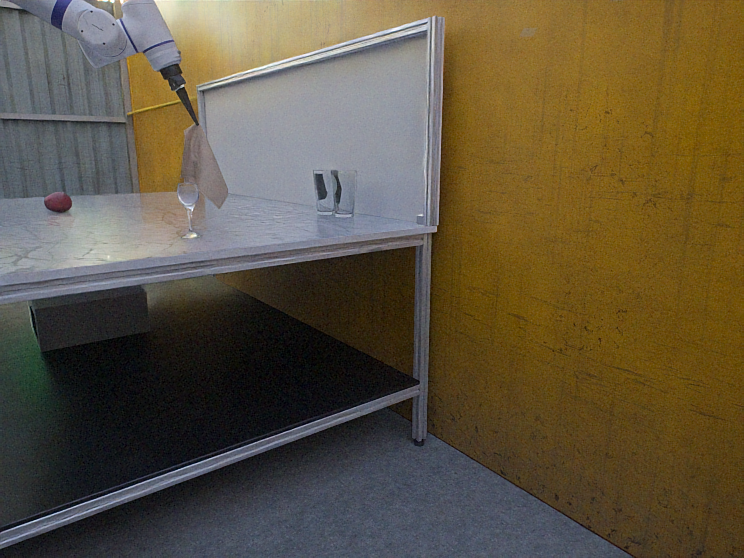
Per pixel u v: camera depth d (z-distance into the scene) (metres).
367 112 1.694
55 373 1.649
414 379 1.606
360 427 1.770
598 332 1.202
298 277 2.333
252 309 2.323
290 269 2.384
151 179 4.031
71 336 1.875
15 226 1.483
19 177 3.872
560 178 1.227
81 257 1.044
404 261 1.726
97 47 1.387
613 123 1.109
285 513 1.348
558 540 1.255
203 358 1.770
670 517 1.126
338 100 1.814
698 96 0.975
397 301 1.785
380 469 1.536
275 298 2.552
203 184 1.700
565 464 1.325
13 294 0.926
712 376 1.021
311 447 1.650
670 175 1.033
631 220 1.106
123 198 2.390
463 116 1.438
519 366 1.400
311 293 2.257
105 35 1.380
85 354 1.805
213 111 2.720
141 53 3.789
